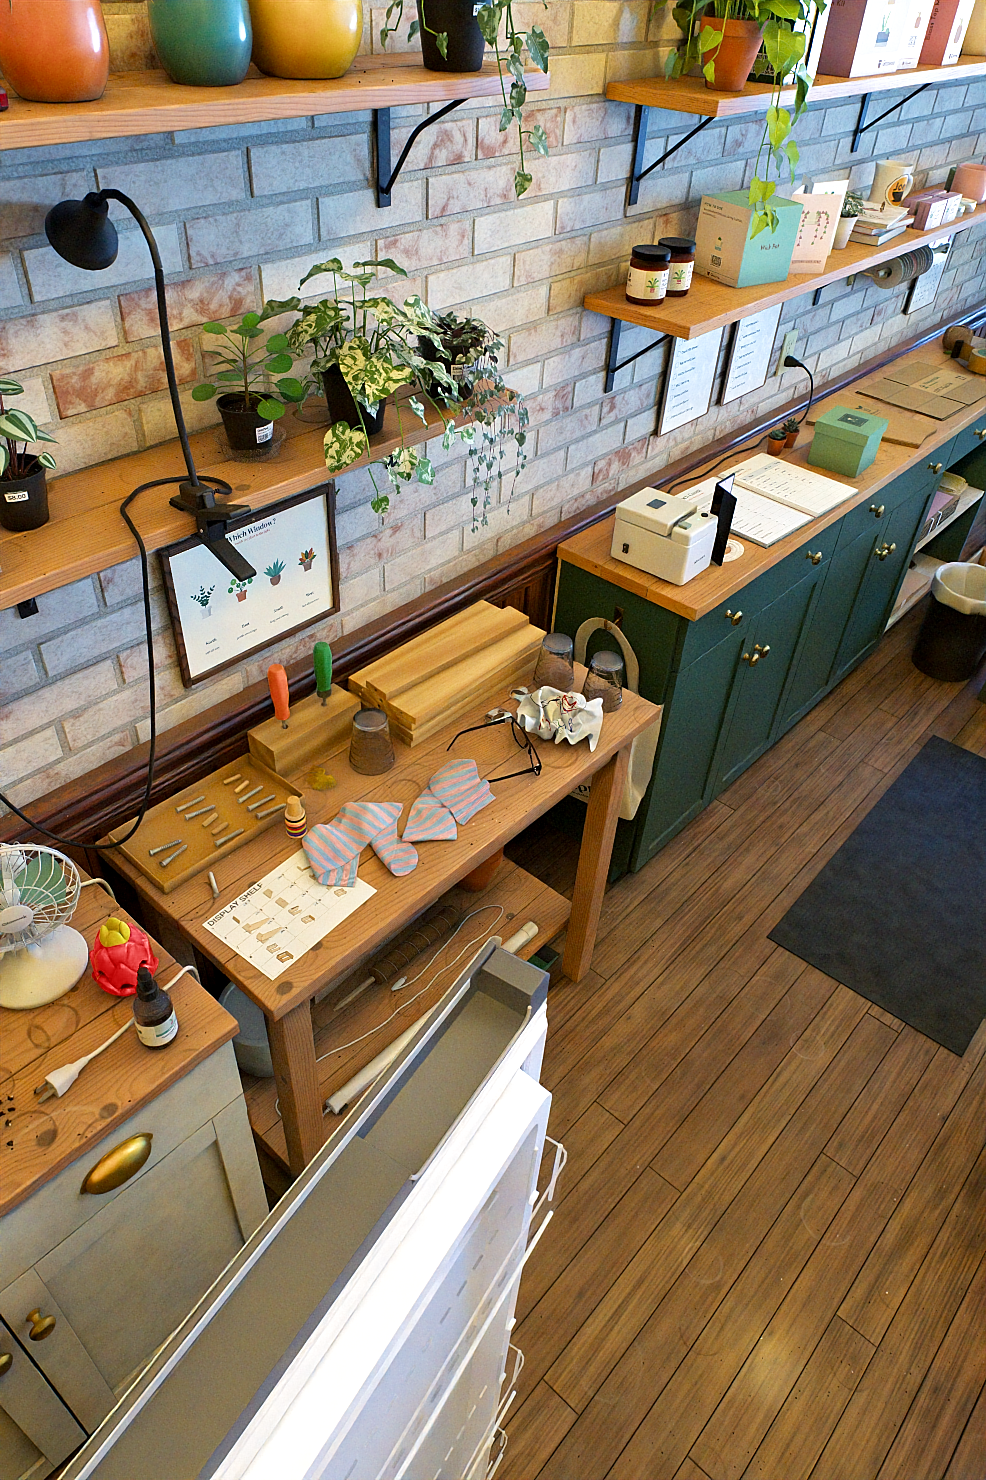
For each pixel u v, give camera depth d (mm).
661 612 2019
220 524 1171
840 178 2388
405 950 2089
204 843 1516
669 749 2260
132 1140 1243
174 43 969
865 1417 1672
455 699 1751
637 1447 1626
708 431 2488
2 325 1096
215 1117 1374
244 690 1656
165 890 1434
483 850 1546
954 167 2720
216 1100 1355
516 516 2026
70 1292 1319
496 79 1176
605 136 1692
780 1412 1673
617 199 1794
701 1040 2226
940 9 2028
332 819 1572
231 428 1262
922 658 3348
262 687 1667
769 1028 2257
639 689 2164
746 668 2402
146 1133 1260
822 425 2423
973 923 2515
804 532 2215
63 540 1114
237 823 1552
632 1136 2043
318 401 1454
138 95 943
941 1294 1829
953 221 2462
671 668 2094
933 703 3237
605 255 1843
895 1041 2244
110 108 880
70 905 1274
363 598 1782
